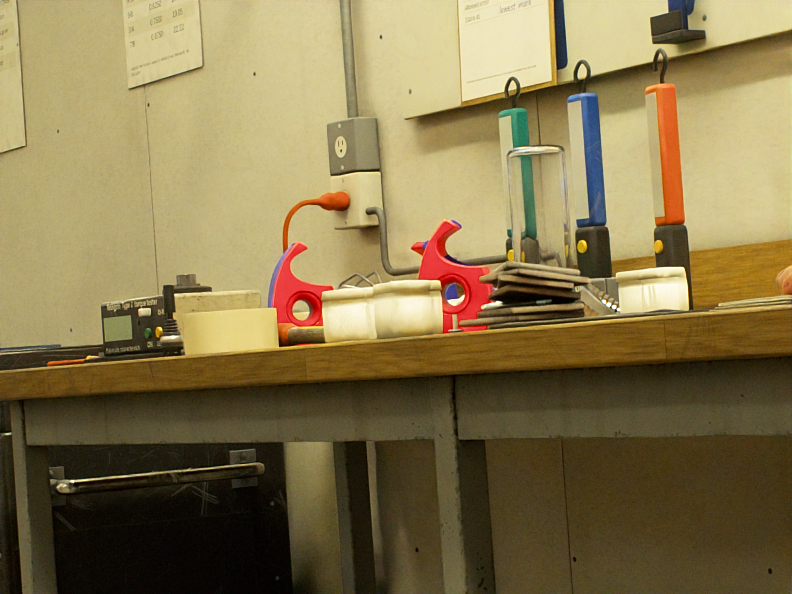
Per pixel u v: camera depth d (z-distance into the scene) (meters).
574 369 2.203
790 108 2.814
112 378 2.935
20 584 3.518
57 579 3.550
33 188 4.732
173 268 4.220
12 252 4.837
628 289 2.711
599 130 2.973
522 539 3.330
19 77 4.760
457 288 3.402
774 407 1.967
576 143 2.975
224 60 4.022
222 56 4.028
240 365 2.648
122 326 3.107
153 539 3.641
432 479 3.522
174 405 2.913
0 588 3.525
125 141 4.363
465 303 2.669
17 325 4.831
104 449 3.607
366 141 3.592
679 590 3.033
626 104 3.083
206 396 2.839
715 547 2.968
